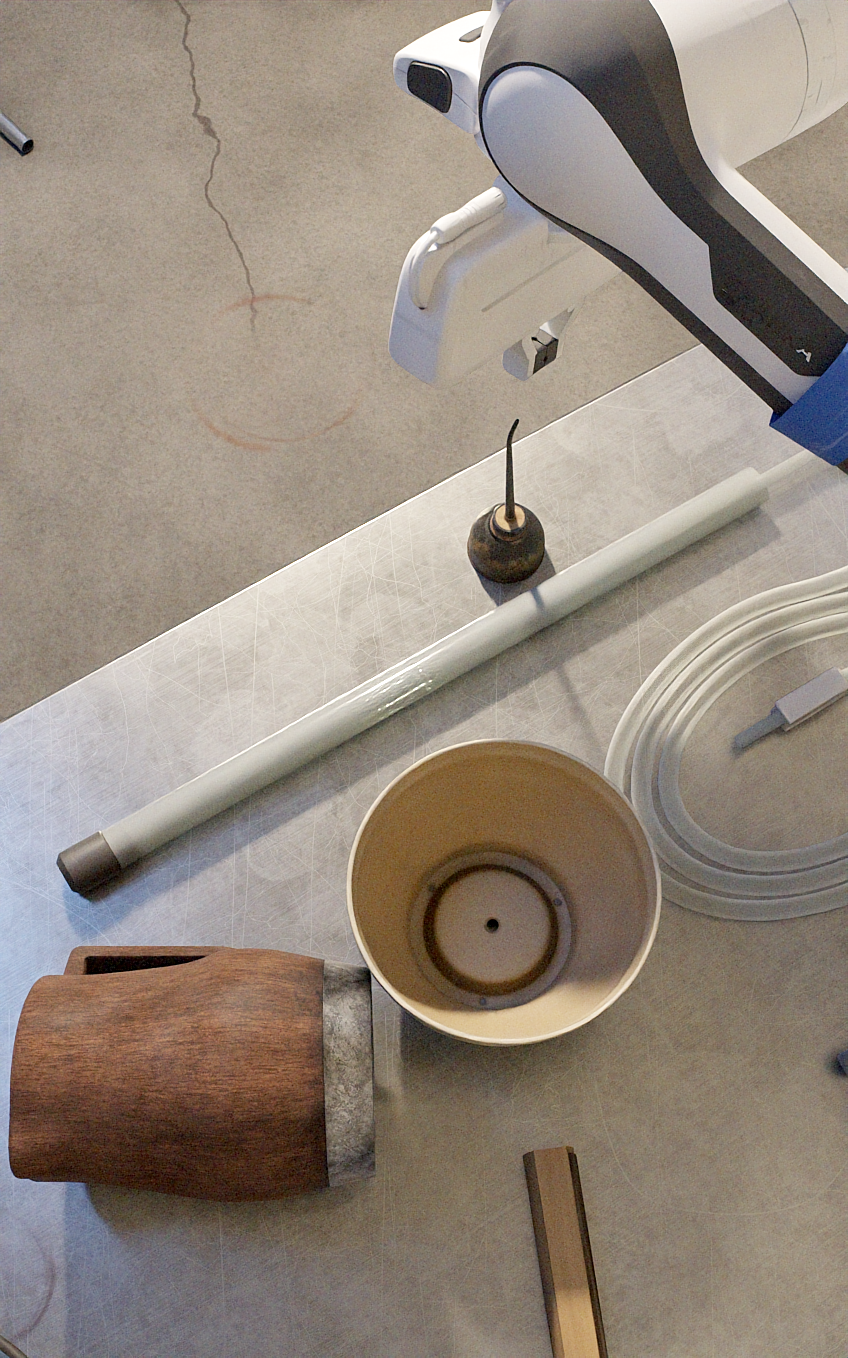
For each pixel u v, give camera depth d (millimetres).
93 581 2000
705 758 1031
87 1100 840
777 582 1071
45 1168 844
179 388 2090
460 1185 943
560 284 880
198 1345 911
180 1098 834
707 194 638
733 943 992
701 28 646
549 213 688
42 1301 917
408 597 1064
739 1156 951
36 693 1951
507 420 2081
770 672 1051
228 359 2105
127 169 2202
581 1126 955
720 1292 925
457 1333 916
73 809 1014
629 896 941
